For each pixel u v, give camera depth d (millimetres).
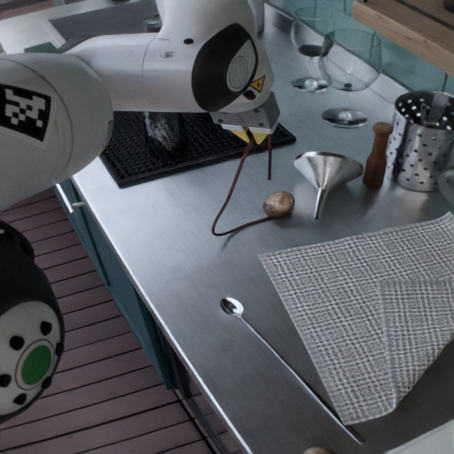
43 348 270
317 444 673
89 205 979
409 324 788
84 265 2022
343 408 704
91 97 364
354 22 1148
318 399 713
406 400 710
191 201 975
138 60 545
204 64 531
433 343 756
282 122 1123
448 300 814
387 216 940
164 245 909
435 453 642
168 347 1288
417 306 809
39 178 341
